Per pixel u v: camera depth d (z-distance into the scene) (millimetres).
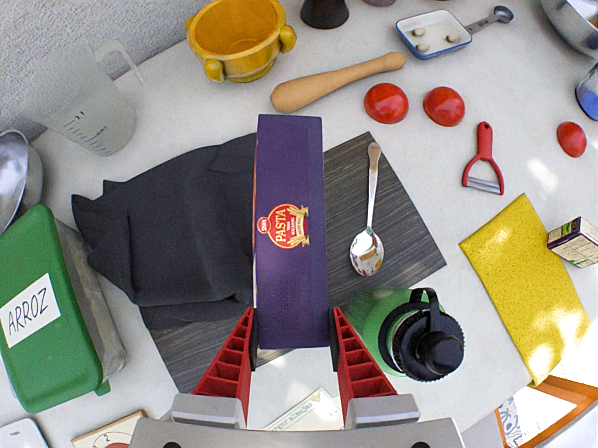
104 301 426
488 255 443
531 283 436
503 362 417
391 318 252
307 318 180
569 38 477
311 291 183
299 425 401
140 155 474
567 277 437
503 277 437
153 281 425
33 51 346
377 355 256
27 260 334
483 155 464
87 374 308
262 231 184
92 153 476
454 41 503
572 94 504
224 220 423
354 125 481
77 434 385
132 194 455
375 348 256
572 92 505
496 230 449
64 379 307
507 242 447
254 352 156
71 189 464
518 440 1043
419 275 439
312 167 197
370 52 508
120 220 430
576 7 531
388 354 248
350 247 446
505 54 515
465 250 444
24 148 442
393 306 260
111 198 452
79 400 398
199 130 480
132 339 421
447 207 459
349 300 417
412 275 439
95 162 472
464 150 476
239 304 399
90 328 368
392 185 462
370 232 445
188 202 444
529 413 1065
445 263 442
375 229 451
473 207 459
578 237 379
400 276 439
